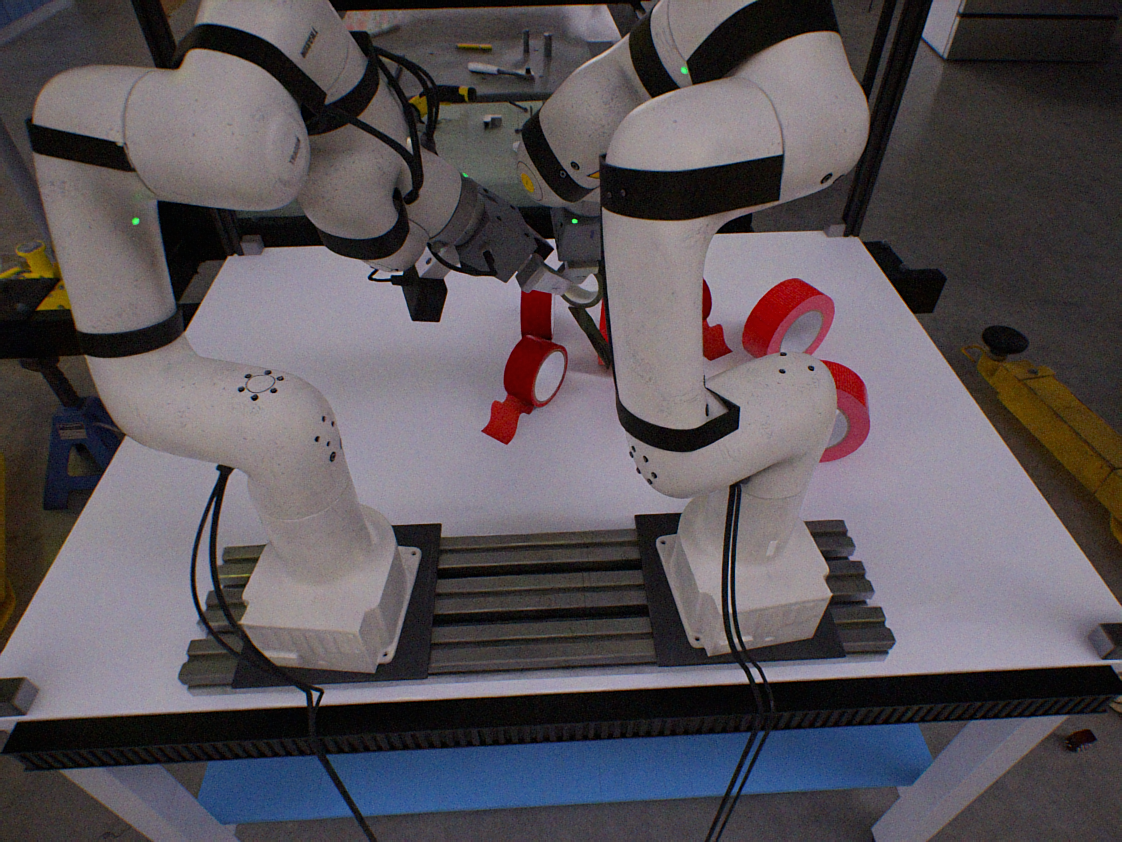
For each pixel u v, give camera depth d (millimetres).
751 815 1264
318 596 618
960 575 772
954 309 2407
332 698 675
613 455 908
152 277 512
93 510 846
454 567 739
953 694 678
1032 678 689
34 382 2154
